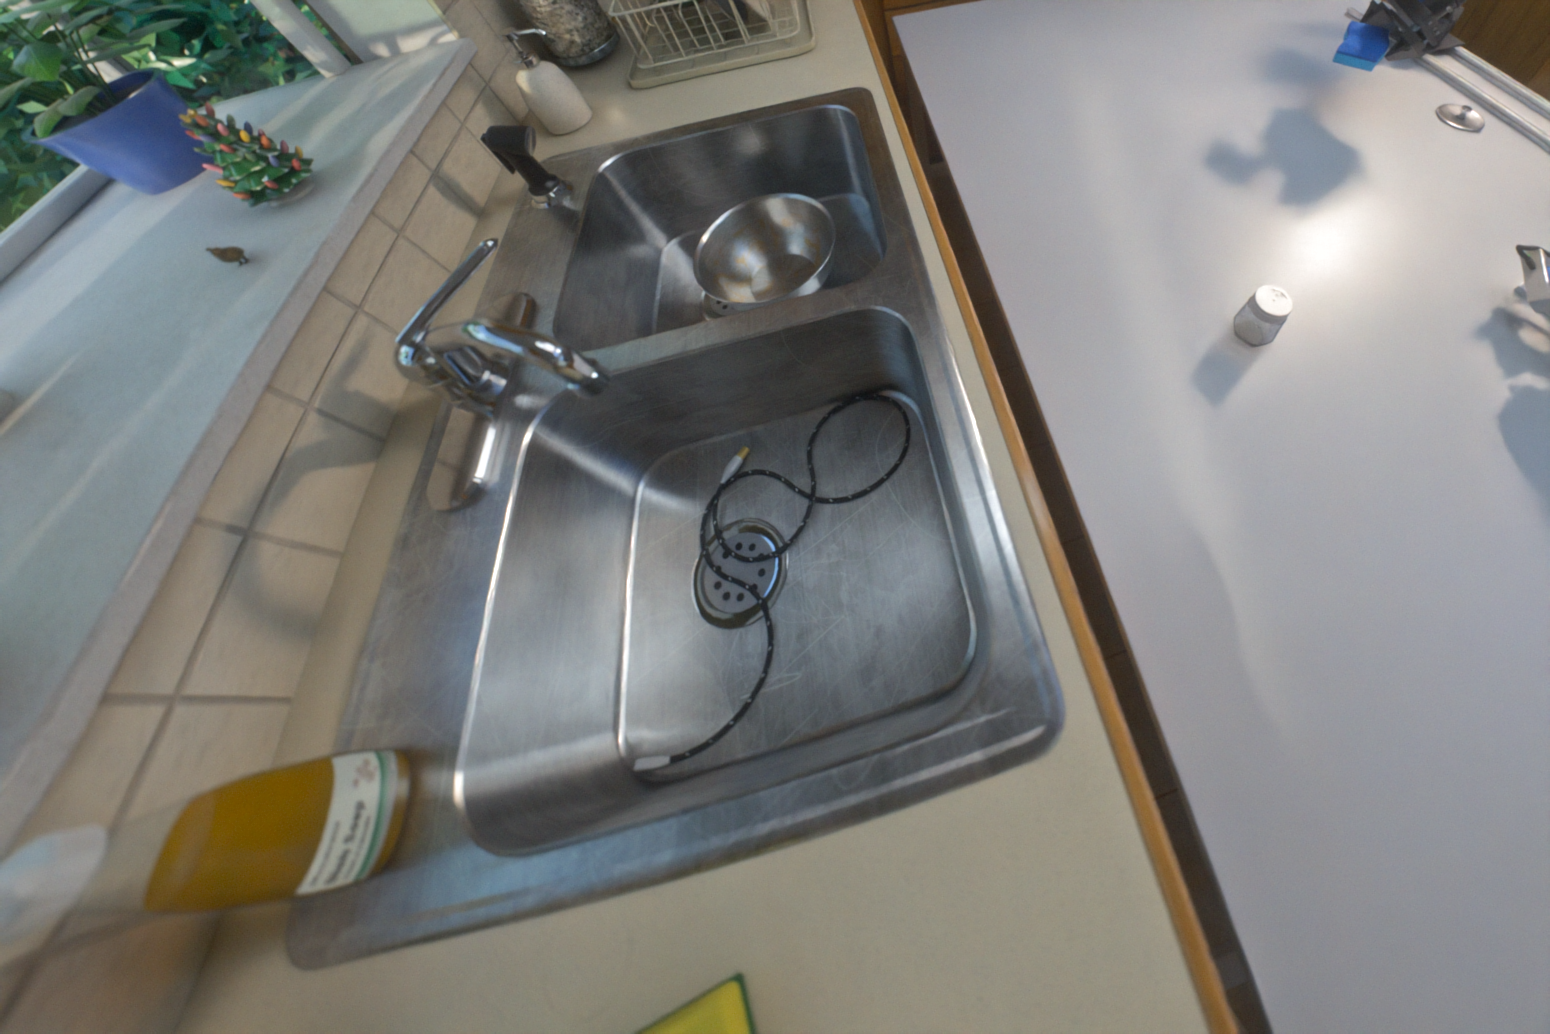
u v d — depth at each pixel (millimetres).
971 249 1778
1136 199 871
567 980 262
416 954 267
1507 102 981
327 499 428
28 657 249
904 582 551
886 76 872
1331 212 824
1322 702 441
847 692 491
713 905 285
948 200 1939
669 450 658
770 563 570
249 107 678
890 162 721
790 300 581
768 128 827
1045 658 358
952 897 283
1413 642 462
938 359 522
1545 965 316
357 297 507
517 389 527
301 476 412
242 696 325
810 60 924
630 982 262
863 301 574
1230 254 783
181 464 328
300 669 367
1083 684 349
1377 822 384
